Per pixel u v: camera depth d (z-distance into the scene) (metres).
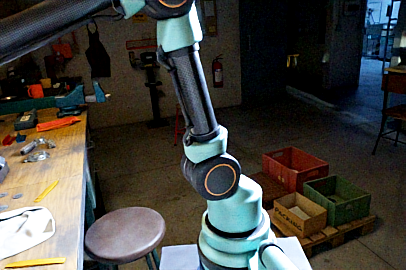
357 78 5.791
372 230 1.919
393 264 1.663
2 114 2.055
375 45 9.134
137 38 4.273
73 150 1.254
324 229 1.807
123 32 4.189
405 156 2.870
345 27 5.351
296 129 3.805
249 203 0.452
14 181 1.020
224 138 0.420
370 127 3.667
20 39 0.302
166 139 3.836
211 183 0.419
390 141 3.228
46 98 2.115
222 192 0.432
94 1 0.317
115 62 4.279
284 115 4.396
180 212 2.298
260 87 4.874
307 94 5.470
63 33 0.320
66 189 0.938
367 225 1.880
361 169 2.705
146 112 4.653
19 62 3.287
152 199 2.506
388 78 2.624
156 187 2.690
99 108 4.407
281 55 4.955
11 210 0.846
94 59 4.119
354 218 1.851
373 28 8.530
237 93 5.064
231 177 0.430
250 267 0.439
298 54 6.480
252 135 3.728
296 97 5.330
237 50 4.821
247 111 4.749
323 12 5.746
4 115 1.954
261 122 4.178
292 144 3.364
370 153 2.995
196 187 0.420
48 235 0.719
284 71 5.094
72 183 0.974
